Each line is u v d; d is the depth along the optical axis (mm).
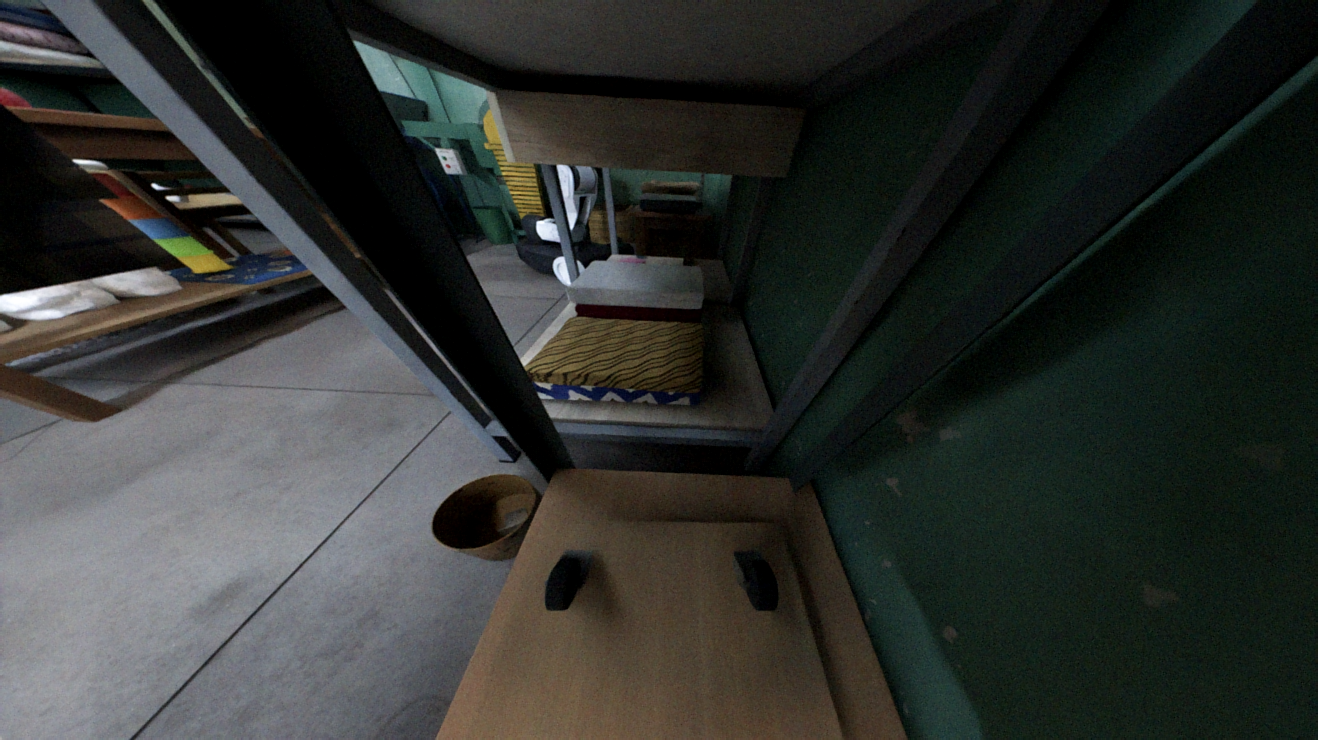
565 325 718
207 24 101
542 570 326
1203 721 126
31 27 1669
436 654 431
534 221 1723
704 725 241
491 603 483
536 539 368
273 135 120
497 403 291
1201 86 114
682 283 806
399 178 153
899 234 266
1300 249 115
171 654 419
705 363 779
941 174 228
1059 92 195
